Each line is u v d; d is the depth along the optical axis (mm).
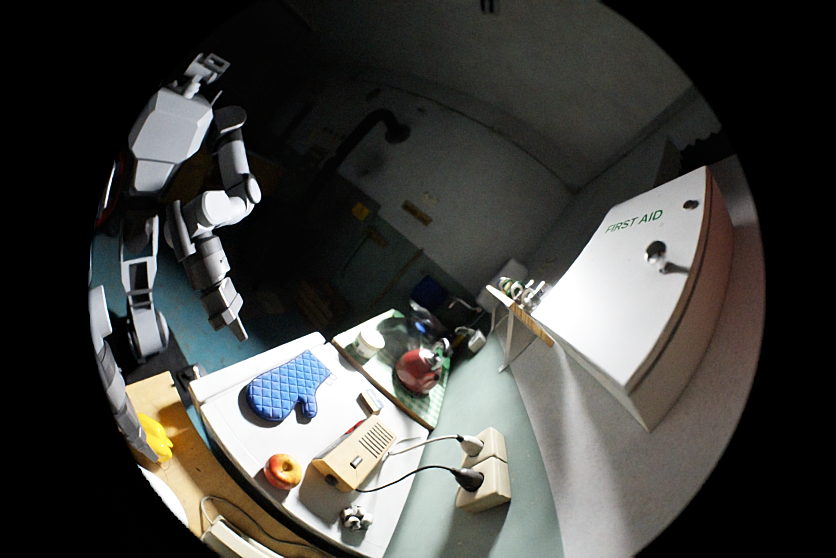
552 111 1081
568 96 807
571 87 704
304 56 1630
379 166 1839
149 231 169
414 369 704
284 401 343
